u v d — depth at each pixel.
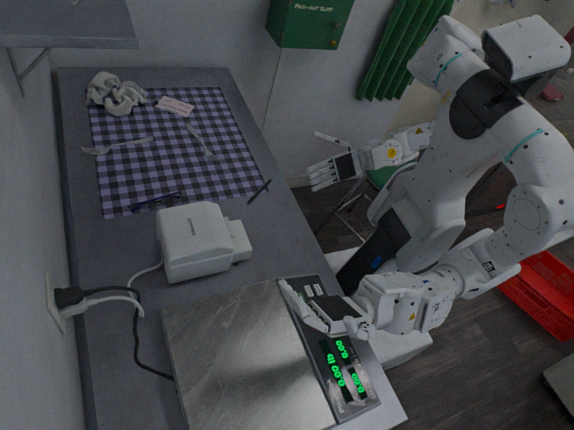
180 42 1.362
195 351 0.724
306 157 2.211
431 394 1.776
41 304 0.539
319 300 0.638
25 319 0.445
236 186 1.098
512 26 0.639
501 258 0.838
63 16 0.561
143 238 0.915
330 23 1.367
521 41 0.614
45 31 0.527
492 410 1.805
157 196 1.002
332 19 1.357
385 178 1.706
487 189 2.280
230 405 0.681
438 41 0.830
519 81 0.655
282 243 1.015
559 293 2.411
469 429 1.718
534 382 1.964
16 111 0.607
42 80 0.998
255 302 0.821
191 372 0.699
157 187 1.021
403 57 1.757
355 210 2.411
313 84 1.778
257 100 1.722
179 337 0.732
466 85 0.733
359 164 1.134
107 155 1.044
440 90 0.803
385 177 1.710
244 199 1.076
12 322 0.396
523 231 0.693
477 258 0.880
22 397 0.380
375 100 2.045
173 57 1.397
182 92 1.303
